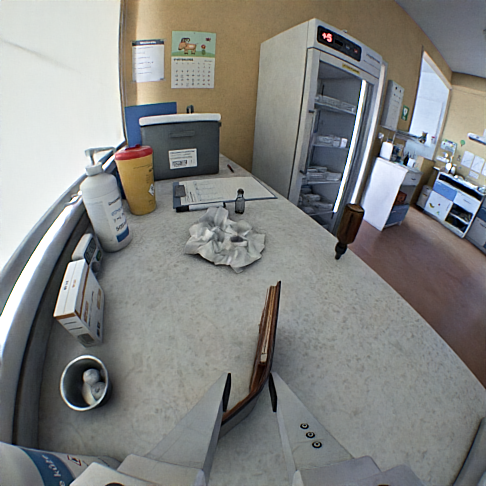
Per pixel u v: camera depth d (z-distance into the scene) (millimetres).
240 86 1211
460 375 156
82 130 385
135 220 461
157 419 146
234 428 149
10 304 127
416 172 1820
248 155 1570
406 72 1527
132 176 413
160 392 171
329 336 242
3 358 83
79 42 258
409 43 1267
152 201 489
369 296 300
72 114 316
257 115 1315
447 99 2184
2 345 90
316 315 271
